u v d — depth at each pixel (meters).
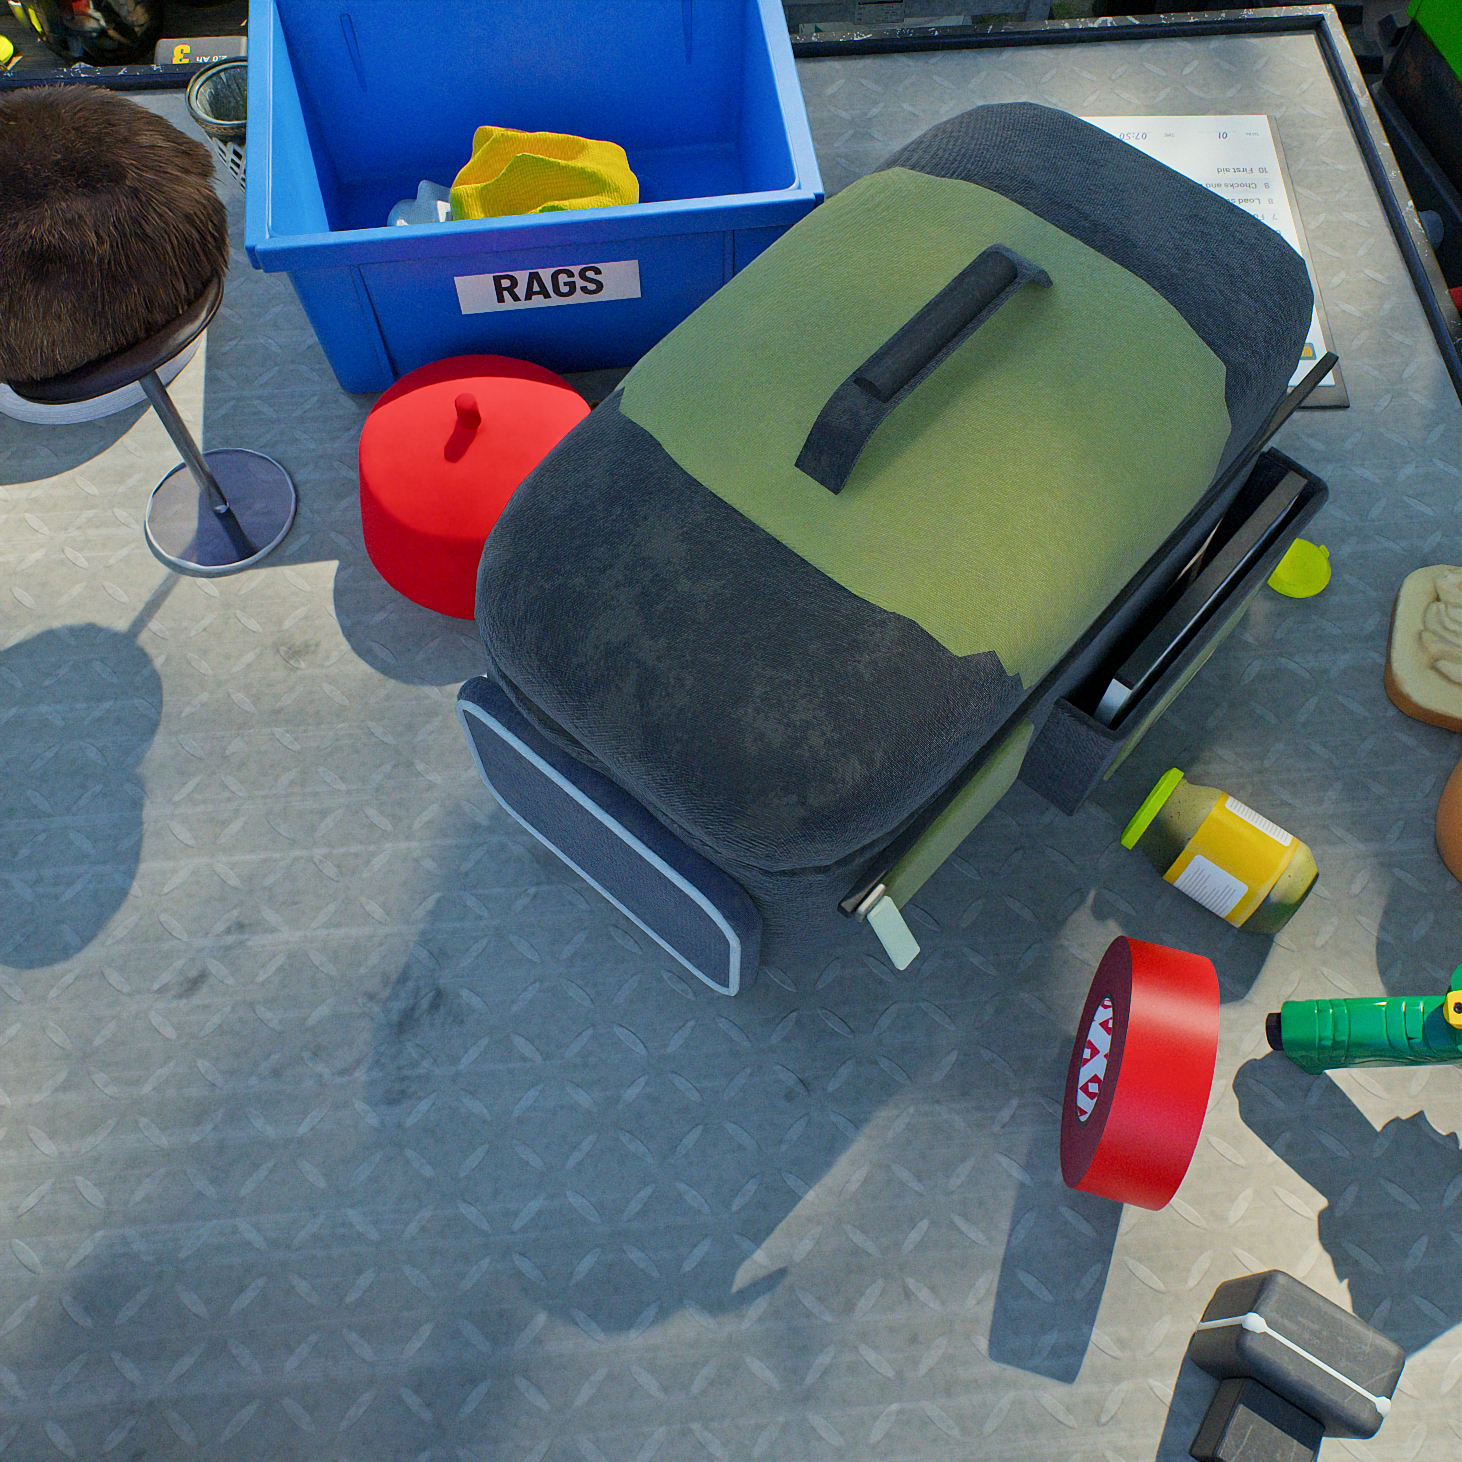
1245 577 0.856
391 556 0.966
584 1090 0.842
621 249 0.968
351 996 0.867
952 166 0.807
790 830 0.657
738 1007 0.866
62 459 1.047
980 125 0.830
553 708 0.706
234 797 0.926
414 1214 0.810
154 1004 0.864
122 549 1.012
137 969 0.874
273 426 1.062
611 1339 0.782
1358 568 1.012
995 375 0.729
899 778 0.662
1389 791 0.934
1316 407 1.073
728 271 0.998
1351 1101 0.843
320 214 1.074
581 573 0.690
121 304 0.734
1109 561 0.708
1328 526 1.028
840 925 0.783
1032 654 0.689
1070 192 0.797
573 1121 0.834
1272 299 0.774
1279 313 0.771
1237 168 1.181
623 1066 0.849
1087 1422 0.765
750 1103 0.840
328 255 0.925
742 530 0.691
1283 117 1.217
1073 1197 0.817
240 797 0.926
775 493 0.696
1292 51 1.254
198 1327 0.783
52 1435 0.759
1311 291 0.799
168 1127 0.831
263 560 1.008
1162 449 0.722
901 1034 0.859
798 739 0.652
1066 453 0.709
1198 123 1.205
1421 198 1.740
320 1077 0.845
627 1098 0.840
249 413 1.067
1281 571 0.995
